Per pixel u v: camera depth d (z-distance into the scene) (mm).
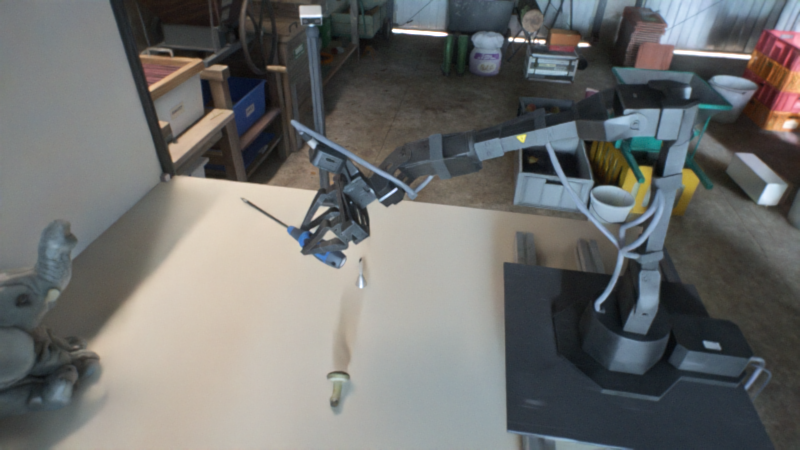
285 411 744
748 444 677
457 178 2973
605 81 4561
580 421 697
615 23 5370
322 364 818
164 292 945
